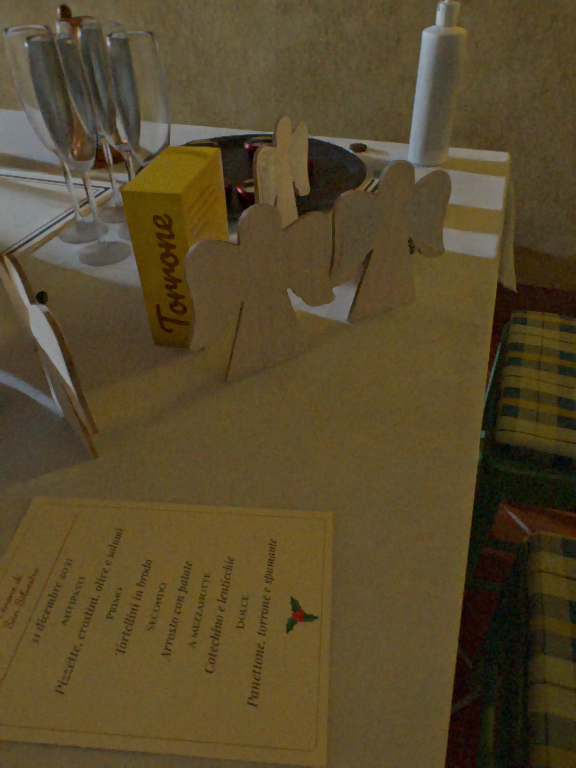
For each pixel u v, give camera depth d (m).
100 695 0.292
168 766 0.268
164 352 0.521
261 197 0.581
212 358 0.513
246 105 1.625
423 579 0.340
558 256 1.610
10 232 0.722
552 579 0.630
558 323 1.014
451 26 0.776
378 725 0.280
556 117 1.398
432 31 0.775
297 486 0.397
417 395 0.469
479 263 0.640
